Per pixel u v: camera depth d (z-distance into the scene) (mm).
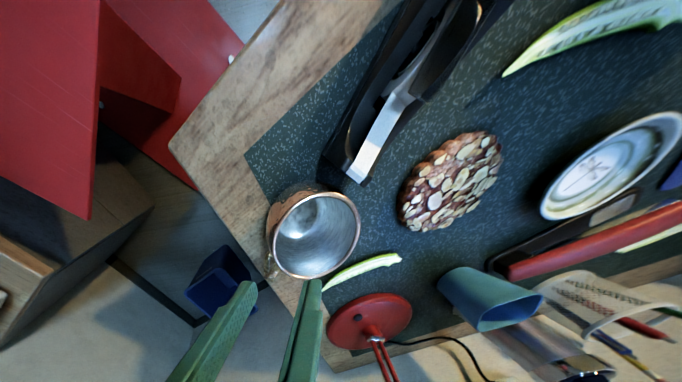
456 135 206
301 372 73
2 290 371
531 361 258
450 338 438
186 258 1100
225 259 874
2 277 350
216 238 1017
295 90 185
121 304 997
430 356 470
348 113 179
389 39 151
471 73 177
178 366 92
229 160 222
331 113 195
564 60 171
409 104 166
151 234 1004
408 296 364
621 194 240
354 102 175
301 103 190
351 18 157
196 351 96
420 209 242
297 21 158
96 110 208
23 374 608
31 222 390
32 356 642
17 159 233
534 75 177
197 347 99
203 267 962
